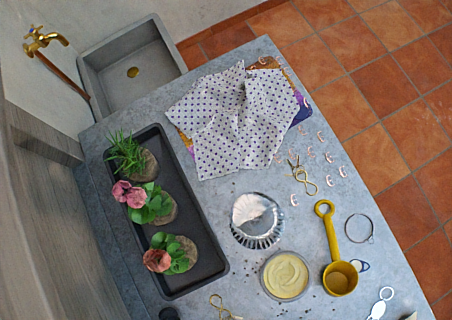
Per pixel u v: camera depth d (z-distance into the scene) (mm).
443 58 1591
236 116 674
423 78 1576
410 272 588
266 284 582
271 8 1792
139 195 488
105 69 1420
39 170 582
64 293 468
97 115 1197
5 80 661
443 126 1497
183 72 1197
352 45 1672
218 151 688
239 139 685
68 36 1284
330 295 571
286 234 642
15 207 229
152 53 1409
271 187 670
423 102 1543
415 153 1484
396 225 1411
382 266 600
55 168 652
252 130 700
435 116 1517
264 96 684
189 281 636
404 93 1567
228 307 618
